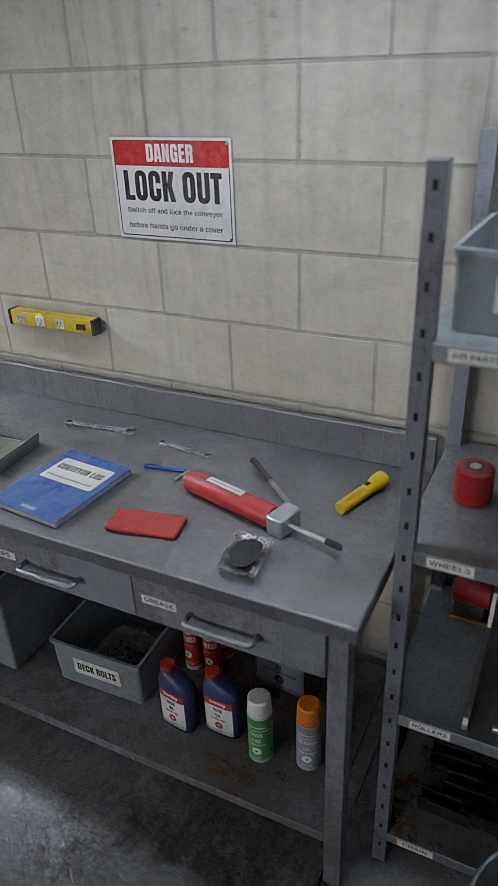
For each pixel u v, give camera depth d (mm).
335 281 1692
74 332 2134
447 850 1712
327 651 1391
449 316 1247
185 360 1997
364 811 1934
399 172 1516
